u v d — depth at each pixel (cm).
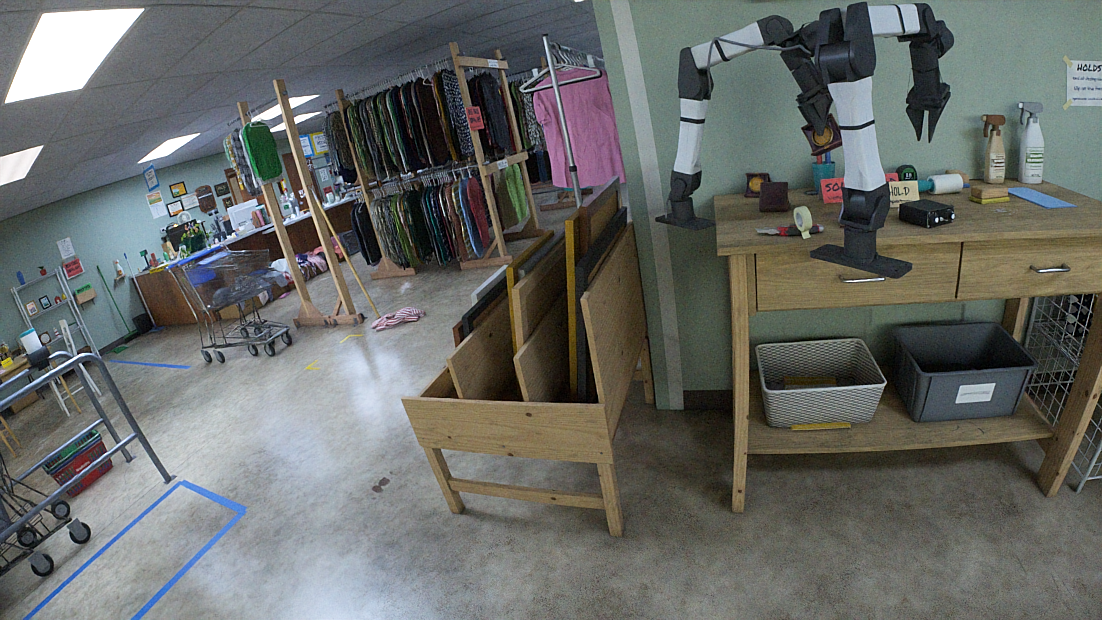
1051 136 95.3
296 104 576.6
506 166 456.0
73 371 496.5
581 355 120.8
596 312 115.2
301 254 633.5
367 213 489.9
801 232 94.8
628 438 183.1
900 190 101.1
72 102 218.8
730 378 177.7
